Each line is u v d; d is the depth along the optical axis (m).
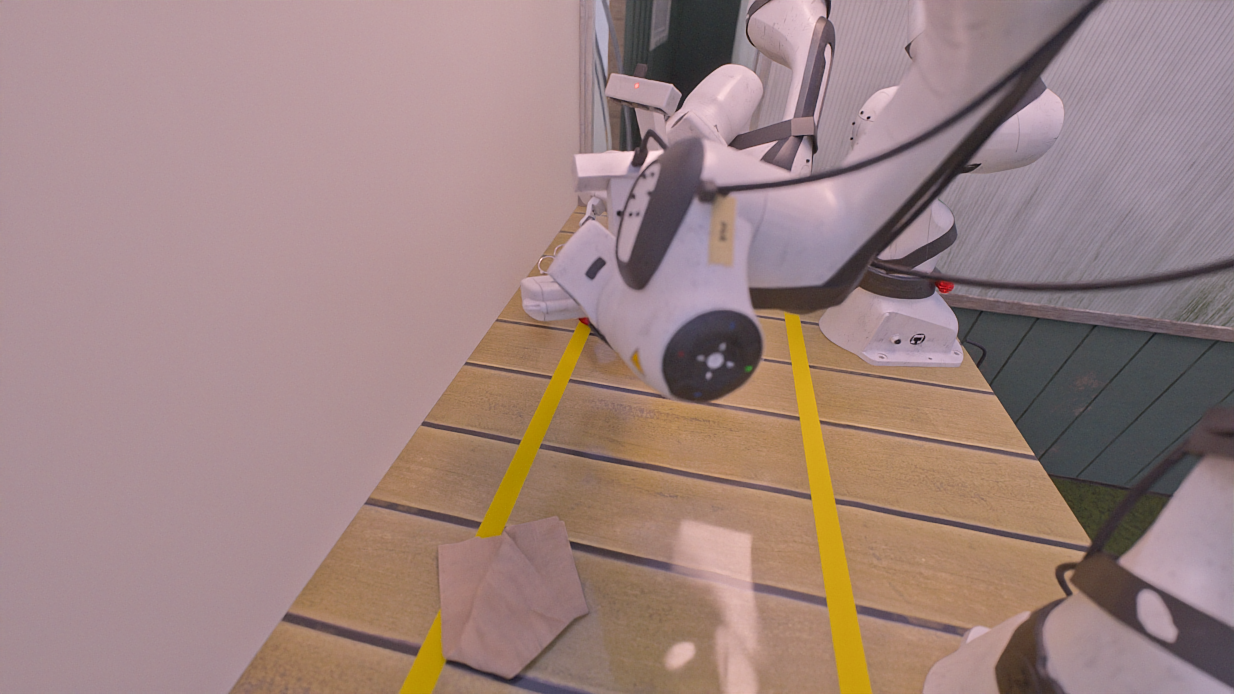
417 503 0.538
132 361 0.285
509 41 0.722
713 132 0.569
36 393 0.244
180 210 0.298
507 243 0.835
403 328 0.560
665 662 0.417
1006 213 1.157
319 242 0.414
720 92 0.627
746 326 0.290
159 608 0.324
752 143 0.659
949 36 0.230
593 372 0.729
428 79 0.534
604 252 0.409
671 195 0.300
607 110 2.646
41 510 0.253
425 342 0.614
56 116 0.235
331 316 0.441
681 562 0.490
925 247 0.672
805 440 0.629
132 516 0.298
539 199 0.968
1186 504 0.252
